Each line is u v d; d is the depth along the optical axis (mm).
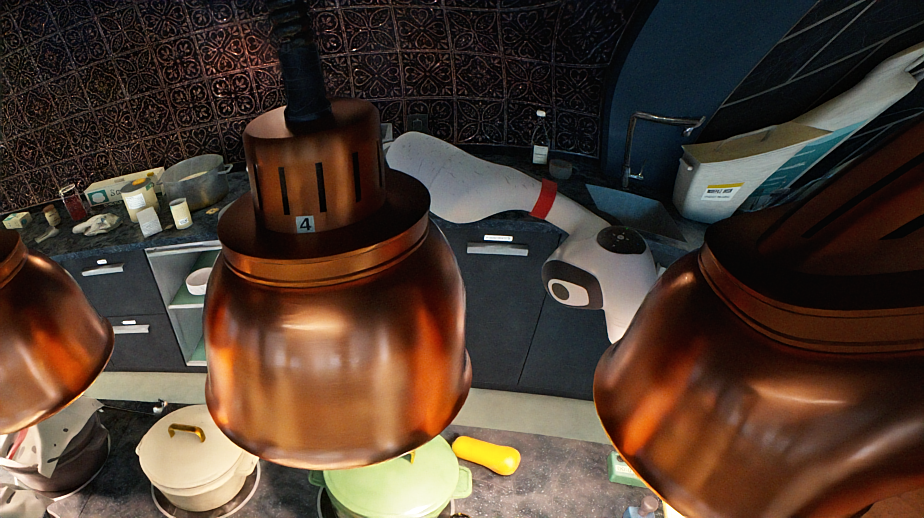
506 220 1298
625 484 763
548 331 1568
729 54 850
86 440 1127
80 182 2442
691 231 1019
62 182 2475
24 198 2655
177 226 1908
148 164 2220
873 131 888
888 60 803
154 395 2720
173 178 2048
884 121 876
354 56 1456
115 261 2127
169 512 1090
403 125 1626
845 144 903
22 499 1058
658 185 1161
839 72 842
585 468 810
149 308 2313
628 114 1019
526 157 1485
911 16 799
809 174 945
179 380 2720
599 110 1117
